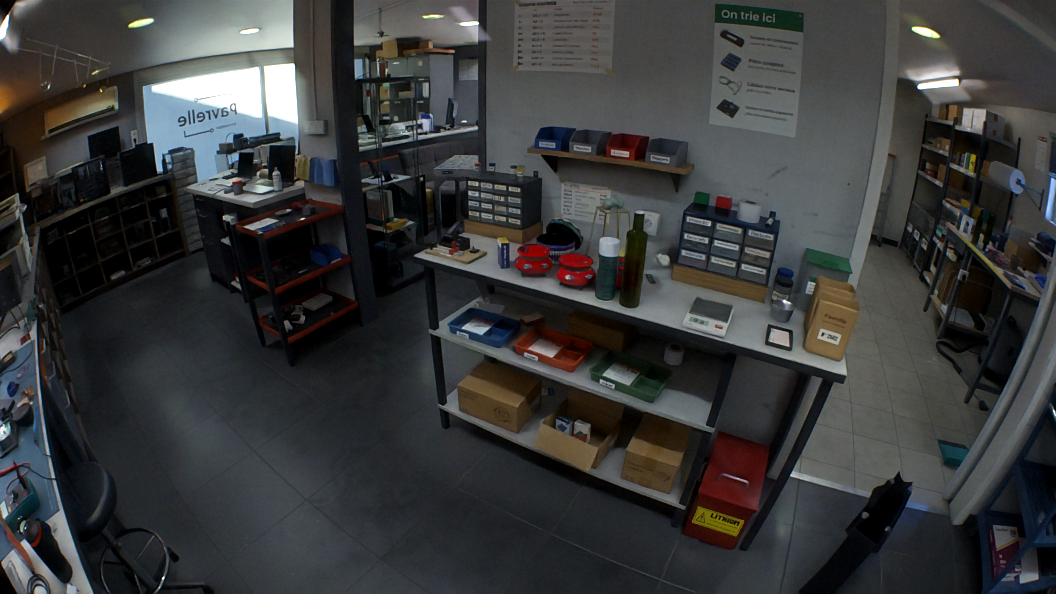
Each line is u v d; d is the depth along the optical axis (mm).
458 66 7404
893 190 4714
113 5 1130
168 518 1352
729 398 1746
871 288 3653
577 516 1637
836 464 1788
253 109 4798
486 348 1713
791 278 1444
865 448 1855
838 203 1264
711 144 1421
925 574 1125
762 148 1336
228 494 1553
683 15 1282
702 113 1394
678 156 1386
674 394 1476
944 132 3998
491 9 1610
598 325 1696
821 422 2067
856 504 1553
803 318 1283
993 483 1143
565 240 1678
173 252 3900
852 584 1205
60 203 2686
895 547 1298
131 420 1815
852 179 1210
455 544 1501
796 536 1464
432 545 1489
